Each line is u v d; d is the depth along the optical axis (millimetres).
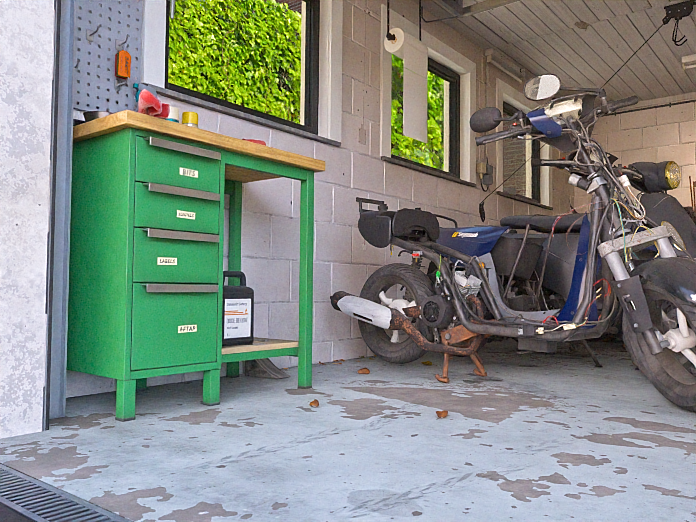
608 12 4085
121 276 1786
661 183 3305
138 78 2344
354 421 1798
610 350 4026
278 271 2953
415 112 3268
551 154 5823
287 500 1124
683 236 3162
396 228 2771
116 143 1829
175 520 1023
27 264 1614
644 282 2013
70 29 1849
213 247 2021
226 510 1071
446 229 3575
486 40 4567
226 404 2039
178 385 2421
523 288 3503
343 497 1143
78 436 1586
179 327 1910
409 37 3227
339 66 3315
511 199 5137
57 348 1809
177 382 2494
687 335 1960
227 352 2125
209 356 2001
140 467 1320
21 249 1603
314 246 3169
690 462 1402
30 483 1209
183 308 1924
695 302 1791
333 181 3290
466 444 1544
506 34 4452
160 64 2426
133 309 1786
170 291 1847
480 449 1497
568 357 3579
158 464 1343
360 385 2467
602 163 2208
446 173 4384
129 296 1776
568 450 1496
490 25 4304
